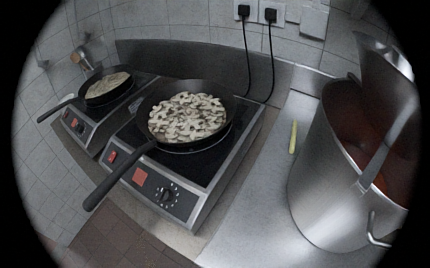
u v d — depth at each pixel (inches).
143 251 39.04
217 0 20.25
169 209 14.14
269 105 27.42
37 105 22.86
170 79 33.88
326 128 7.79
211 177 14.90
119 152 17.40
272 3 17.07
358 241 7.05
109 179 11.40
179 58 30.11
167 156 16.45
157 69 34.73
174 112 19.91
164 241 14.56
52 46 21.26
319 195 8.59
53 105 26.85
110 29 32.51
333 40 16.44
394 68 3.60
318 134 8.74
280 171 15.02
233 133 18.19
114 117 22.15
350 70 17.48
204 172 15.25
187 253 13.84
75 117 22.10
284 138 17.57
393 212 4.48
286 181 14.32
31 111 21.72
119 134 18.55
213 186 14.53
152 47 31.24
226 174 16.32
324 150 8.00
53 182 30.45
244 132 18.47
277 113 26.23
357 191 5.19
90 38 29.01
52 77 24.36
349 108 12.87
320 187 8.44
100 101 22.51
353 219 6.51
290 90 23.51
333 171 7.30
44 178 27.69
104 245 38.53
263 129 24.04
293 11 16.77
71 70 28.22
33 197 24.35
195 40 26.69
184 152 16.73
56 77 25.31
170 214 14.01
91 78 26.09
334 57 17.79
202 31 24.97
